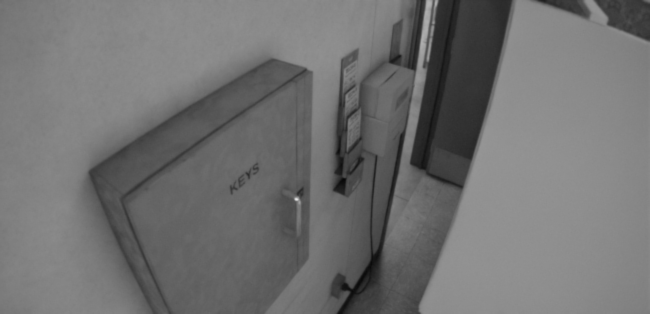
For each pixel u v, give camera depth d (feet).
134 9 1.320
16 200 1.072
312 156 3.250
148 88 1.523
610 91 1.843
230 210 1.850
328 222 4.172
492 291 3.091
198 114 1.722
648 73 1.650
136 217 1.291
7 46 0.906
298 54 2.530
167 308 1.669
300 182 2.474
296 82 2.036
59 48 1.085
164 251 1.485
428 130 9.303
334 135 3.533
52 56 1.070
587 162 2.120
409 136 11.261
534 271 2.740
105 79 1.308
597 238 2.286
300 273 3.916
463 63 7.859
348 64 3.279
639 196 1.969
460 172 9.184
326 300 5.243
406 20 4.409
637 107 1.771
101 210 1.464
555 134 2.182
